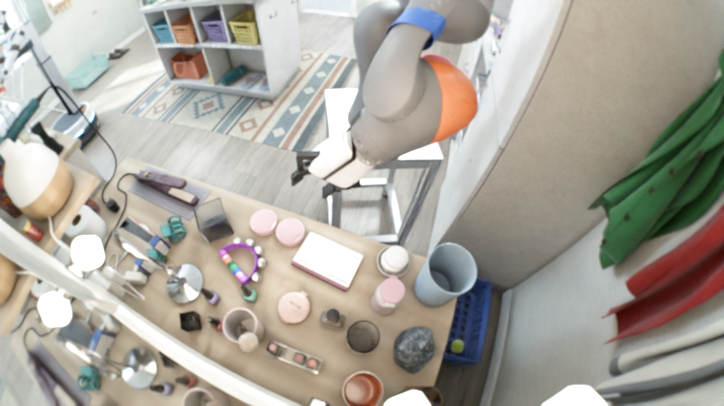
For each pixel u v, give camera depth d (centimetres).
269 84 208.9
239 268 71.3
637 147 42.9
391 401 26.8
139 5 343.4
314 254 72.7
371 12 64.4
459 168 123.7
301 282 70.2
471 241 113.2
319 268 70.6
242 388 36.5
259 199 178.1
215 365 40.9
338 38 288.8
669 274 26.3
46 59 163.0
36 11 195.1
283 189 180.8
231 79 226.9
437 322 62.2
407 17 32.7
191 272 71.8
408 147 42.0
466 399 109.8
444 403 110.6
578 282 74.1
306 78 244.7
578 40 36.9
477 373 115.7
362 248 73.8
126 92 270.3
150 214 84.1
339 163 51.8
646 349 27.4
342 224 165.2
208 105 234.6
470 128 118.3
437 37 32.4
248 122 216.9
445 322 62.0
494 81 88.1
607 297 55.6
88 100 278.0
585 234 76.4
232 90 235.9
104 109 258.5
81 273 37.6
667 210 31.2
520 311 111.0
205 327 65.4
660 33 18.9
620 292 50.0
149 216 83.7
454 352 119.1
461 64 192.2
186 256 75.8
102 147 222.9
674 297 26.7
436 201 169.0
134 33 366.1
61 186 40.6
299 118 214.9
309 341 62.6
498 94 80.8
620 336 40.3
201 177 191.3
